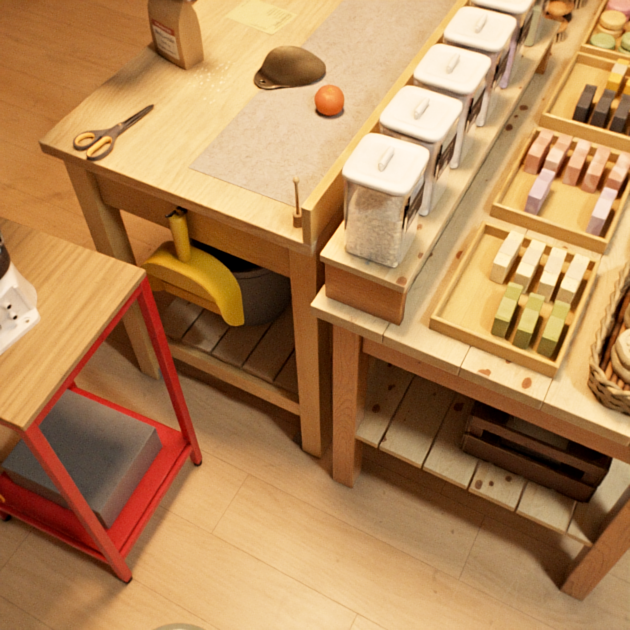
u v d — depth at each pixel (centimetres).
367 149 118.0
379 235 122.0
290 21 178.2
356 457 188.2
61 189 273.3
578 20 193.5
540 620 178.1
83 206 167.9
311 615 180.0
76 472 176.9
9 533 194.2
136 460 179.8
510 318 128.6
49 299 137.8
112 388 220.5
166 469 187.9
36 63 322.0
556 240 146.9
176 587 184.8
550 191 154.1
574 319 130.6
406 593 182.6
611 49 182.2
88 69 318.4
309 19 178.6
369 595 182.5
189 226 156.0
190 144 151.6
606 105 162.7
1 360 129.7
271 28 176.4
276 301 198.8
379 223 119.9
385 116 122.5
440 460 171.2
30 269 142.4
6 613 181.9
